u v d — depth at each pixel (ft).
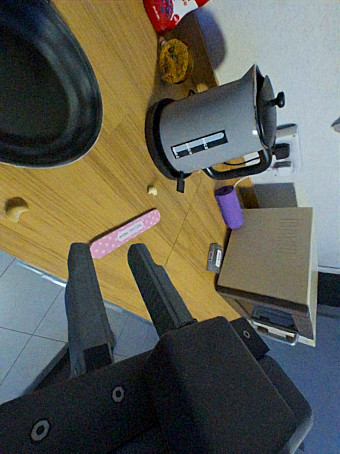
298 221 2.062
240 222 2.242
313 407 4.632
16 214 0.760
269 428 0.167
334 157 1.949
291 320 2.456
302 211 2.105
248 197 2.790
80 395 0.191
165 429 0.185
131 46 1.245
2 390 3.053
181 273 1.684
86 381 0.201
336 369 4.843
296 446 0.235
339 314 5.548
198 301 1.909
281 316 2.534
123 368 0.224
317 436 4.341
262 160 1.343
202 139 1.171
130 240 1.248
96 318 0.300
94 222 1.055
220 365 0.197
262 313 2.663
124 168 1.208
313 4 1.238
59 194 0.917
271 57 1.518
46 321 3.526
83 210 1.007
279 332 2.583
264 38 1.447
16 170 0.790
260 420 0.170
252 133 1.050
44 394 0.182
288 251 1.934
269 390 0.196
